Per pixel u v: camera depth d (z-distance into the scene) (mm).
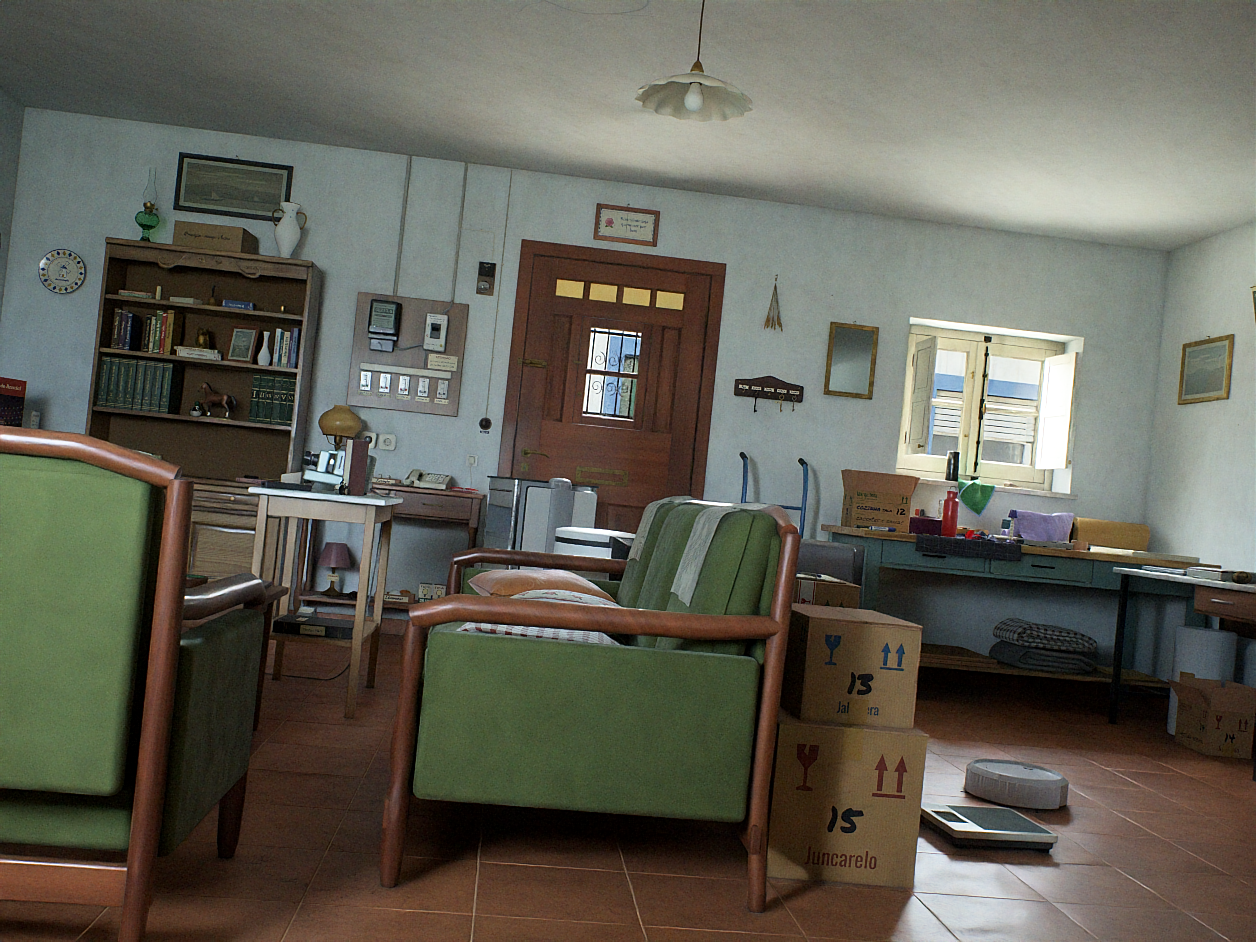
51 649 1879
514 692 2466
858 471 6136
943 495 6628
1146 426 6748
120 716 1891
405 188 6339
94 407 5898
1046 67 4304
